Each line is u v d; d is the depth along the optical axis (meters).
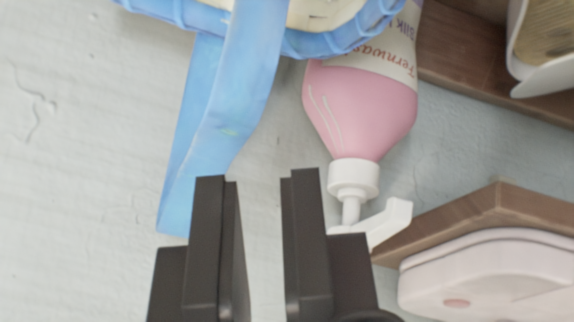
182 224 0.474
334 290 0.151
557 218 0.520
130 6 0.526
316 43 0.546
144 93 0.585
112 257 0.546
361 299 0.149
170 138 0.584
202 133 0.365
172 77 0.597
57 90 0.560
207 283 0.142
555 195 0.711
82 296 0.531
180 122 0.530
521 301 0.559
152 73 0.591
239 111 0.341
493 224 0.524
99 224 0.548
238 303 0.153
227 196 0.165
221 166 0.402
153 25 0.602
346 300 0.149
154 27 0.602
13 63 0.553
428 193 0.659
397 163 0.654
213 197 0.163
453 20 0.695
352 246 0.161
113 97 0.575
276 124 0.620
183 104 0.532
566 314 0.577
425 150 0.668
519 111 0.710
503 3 0.688
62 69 0.566
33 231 0.530
